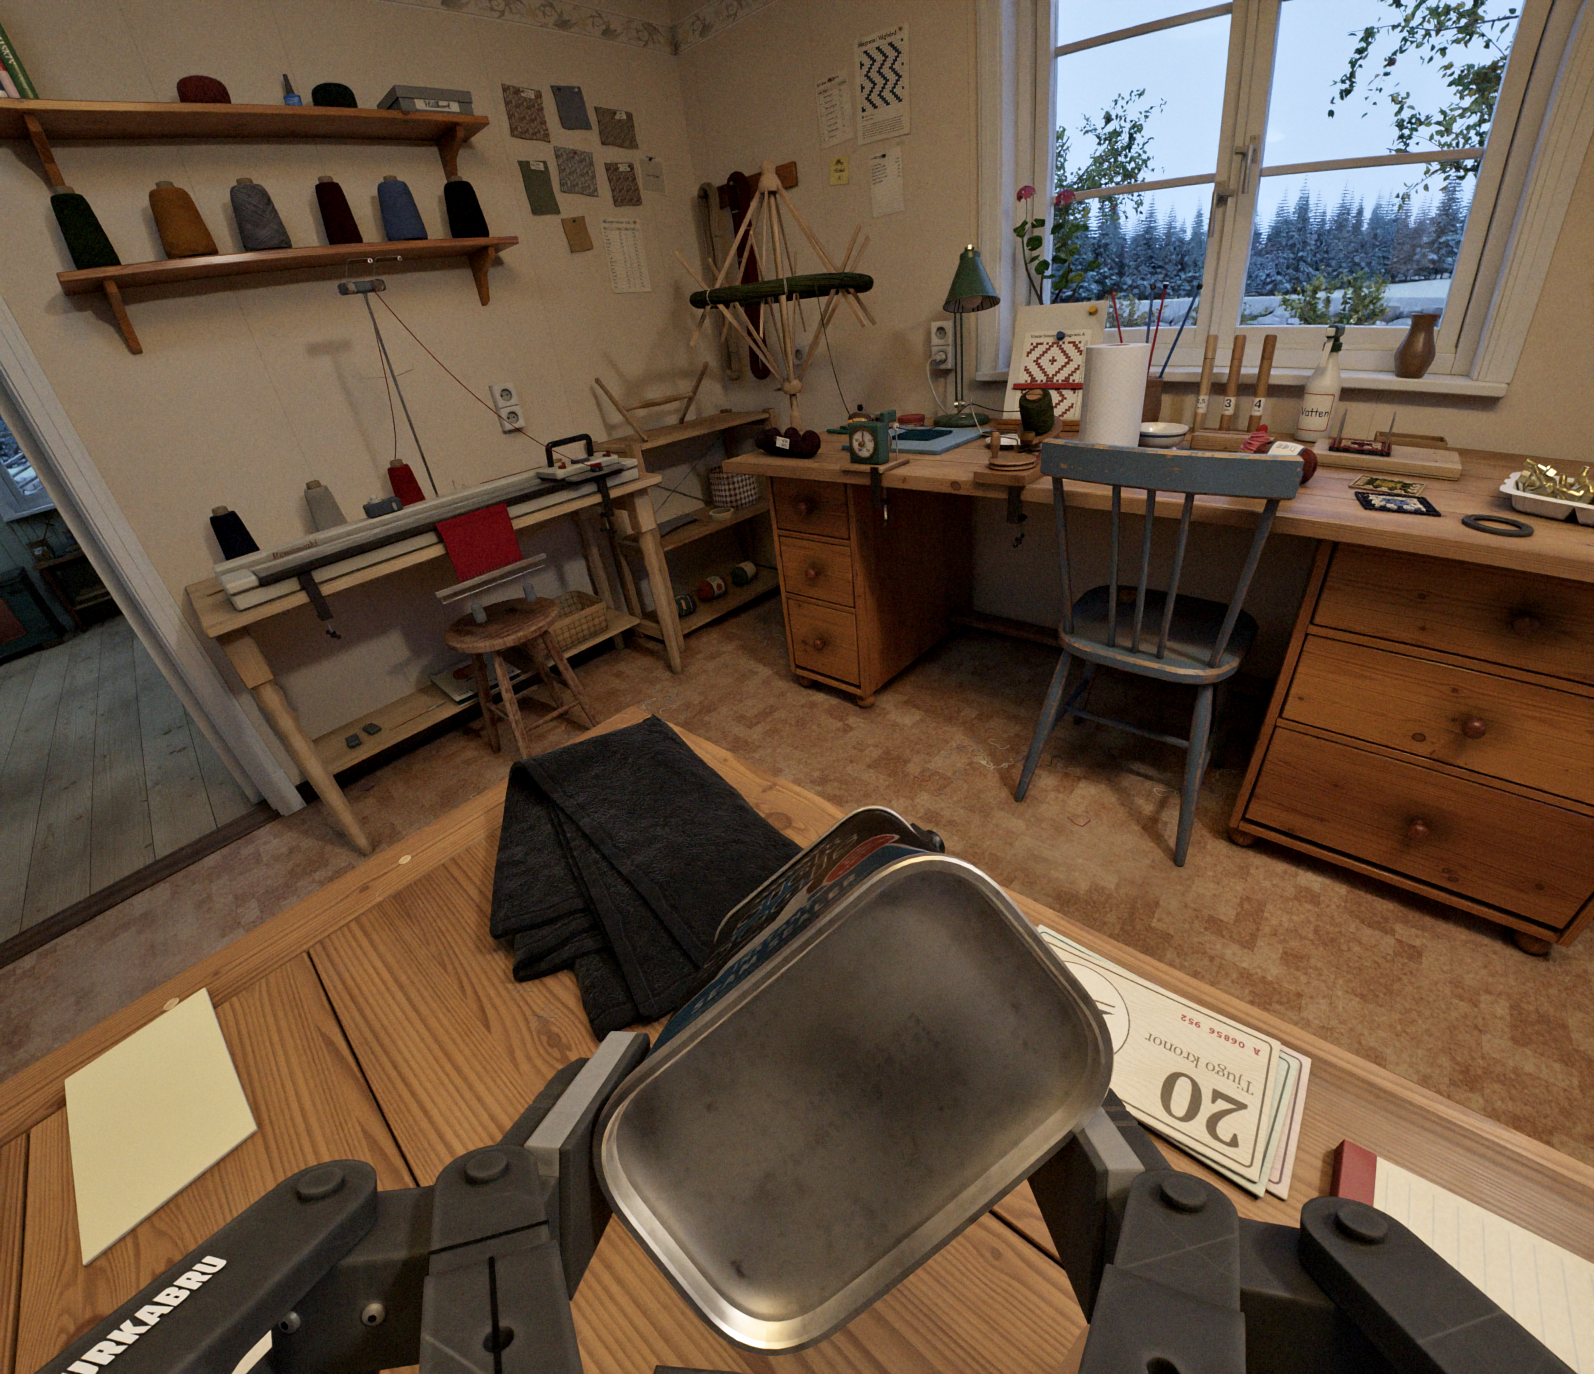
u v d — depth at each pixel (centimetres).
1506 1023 90.1
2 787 208.8
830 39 164.6
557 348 200.5
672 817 39.0
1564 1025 87.9
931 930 9.1
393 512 146.0
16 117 94.2
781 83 180.3
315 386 154.3
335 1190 6.6
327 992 33.6
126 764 212.9
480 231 161.5
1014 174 159.9
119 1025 32.4
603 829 38.5
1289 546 152.9
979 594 224.0
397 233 148.4
